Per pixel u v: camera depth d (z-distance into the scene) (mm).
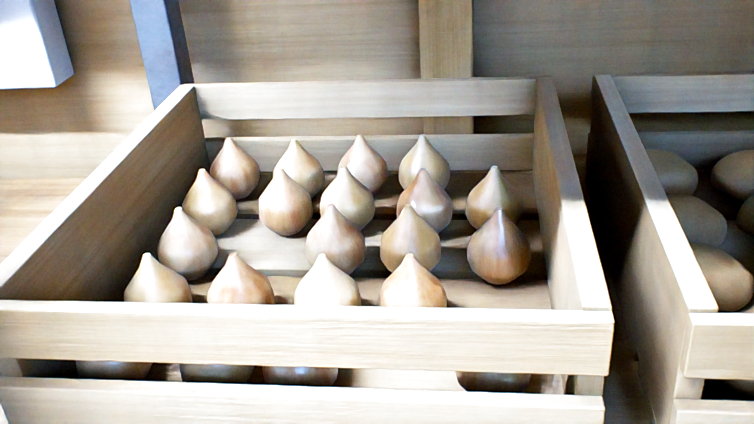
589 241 350
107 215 450
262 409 347
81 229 421
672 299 327
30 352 347
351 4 643
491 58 652
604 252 503
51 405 363
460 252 500
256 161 616
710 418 319
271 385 350
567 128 675
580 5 621
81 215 421
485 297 454
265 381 378
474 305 447
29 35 644
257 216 568
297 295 420
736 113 650
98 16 675
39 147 752
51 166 761
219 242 532
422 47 614
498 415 332
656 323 356
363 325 316
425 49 615
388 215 554
